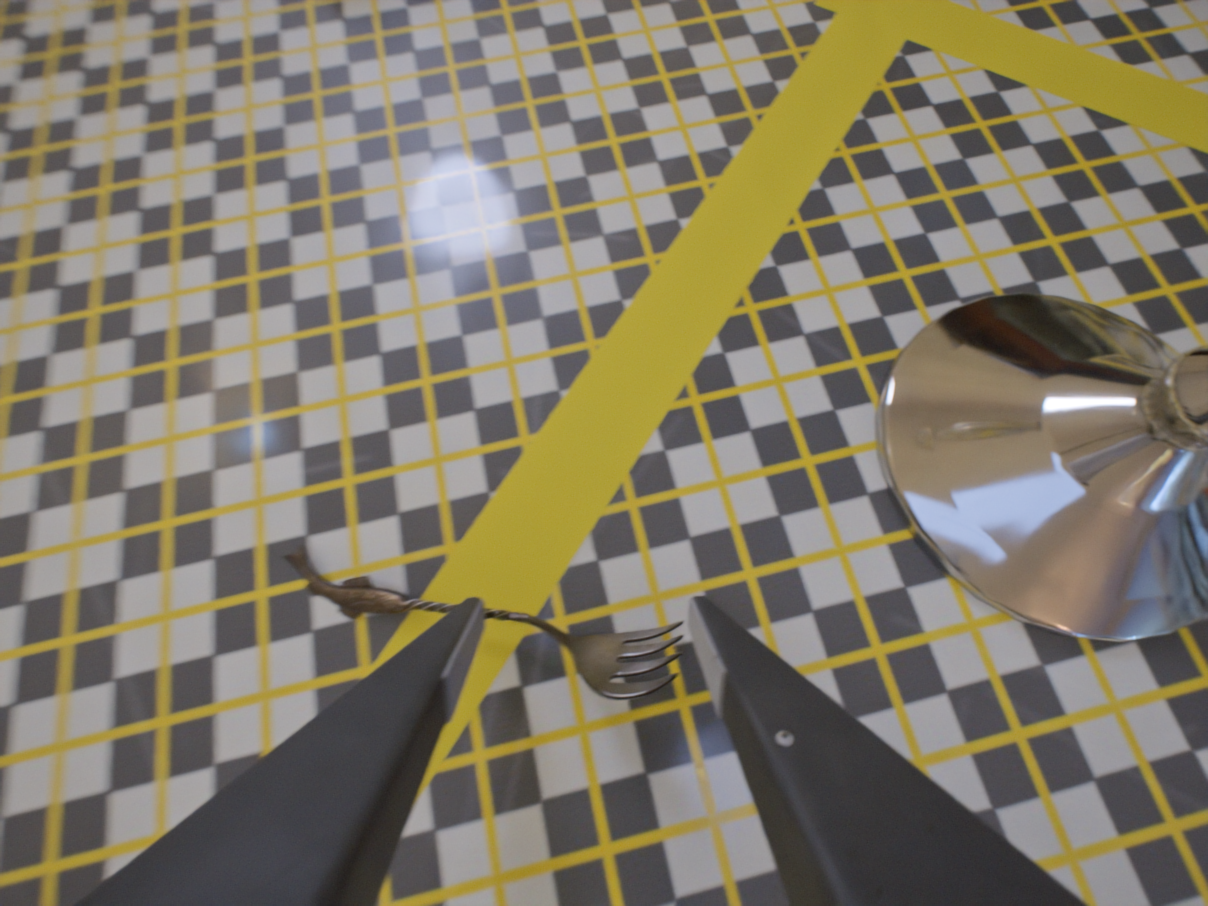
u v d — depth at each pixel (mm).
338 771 78
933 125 214
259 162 216
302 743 84
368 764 80
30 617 161
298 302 195
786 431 175
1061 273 191
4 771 148
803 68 225
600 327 189
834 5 237
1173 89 218
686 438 175
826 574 160
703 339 186
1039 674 150
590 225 203
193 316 194
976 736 146
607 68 228
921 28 232
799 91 221
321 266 199
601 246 199
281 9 245
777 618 157
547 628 141
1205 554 145
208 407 182
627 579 161
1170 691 148
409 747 86
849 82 222
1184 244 194
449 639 118
